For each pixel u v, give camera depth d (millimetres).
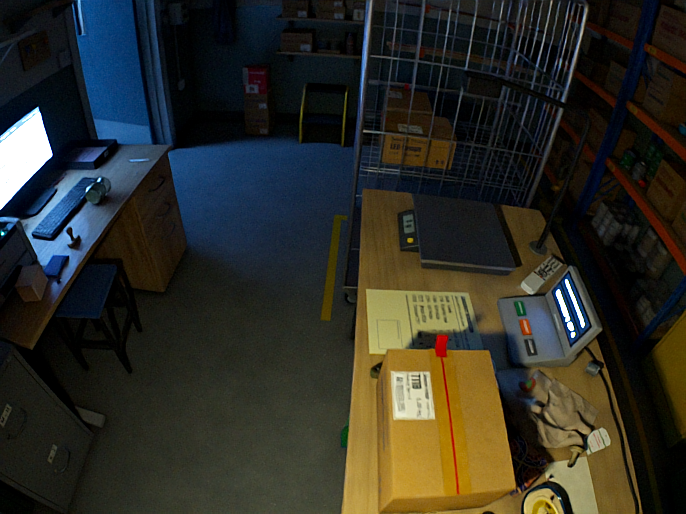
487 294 1081
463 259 1110
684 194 1618
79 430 1369
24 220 1466
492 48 3102
